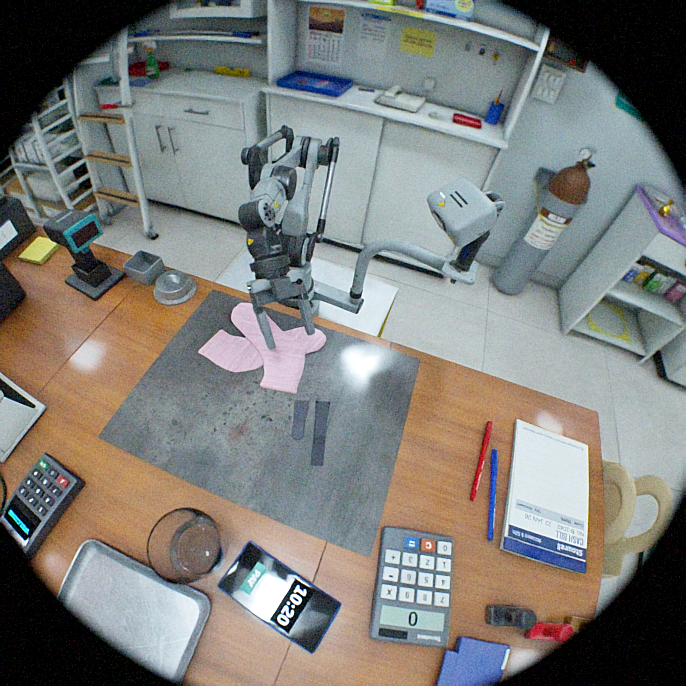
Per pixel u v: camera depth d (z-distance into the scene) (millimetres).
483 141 1385
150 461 480
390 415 565
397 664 361
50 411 504
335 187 1858
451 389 609
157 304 659
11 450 449
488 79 1440
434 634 372
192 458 491
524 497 493
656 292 1701
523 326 1962
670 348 1791
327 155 642
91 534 411
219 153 1799
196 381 567
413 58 1481
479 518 479
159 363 580
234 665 344
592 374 1799
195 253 2055
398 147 1593
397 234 1984
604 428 1596
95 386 541
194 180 2004
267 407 552
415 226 1902
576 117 1420
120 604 364
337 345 641
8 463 443
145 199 1925
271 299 468
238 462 495
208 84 1648
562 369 1798
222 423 528
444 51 1411
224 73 1781
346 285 954
